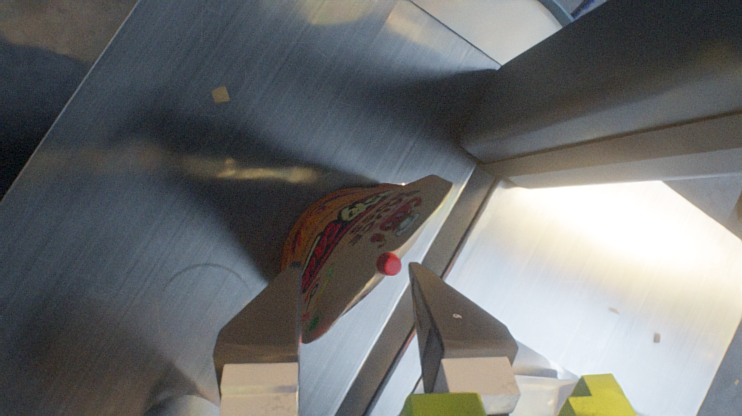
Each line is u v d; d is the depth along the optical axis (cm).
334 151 38.5
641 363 44.0
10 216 33.7
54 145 34.4
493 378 15.5
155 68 35.9
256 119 37.3
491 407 15.4
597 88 22.9
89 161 34.9
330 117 38.5
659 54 19.3
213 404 36.3
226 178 36.8
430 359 17.3
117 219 35.2
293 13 38.0
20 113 105.0
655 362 44.3
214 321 36.5
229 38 37.0
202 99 36.6
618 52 22.6
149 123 35.8
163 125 36.0
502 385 15.3
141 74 35.7
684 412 44.9
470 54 41.0
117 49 35.4
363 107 39.1
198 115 36.5
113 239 35.1
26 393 33.7
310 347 37.9
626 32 23.0
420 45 40.1
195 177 36.4
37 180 34.1
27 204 34.0
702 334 45.4
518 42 65.3
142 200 35.6
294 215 37.8
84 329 34.6
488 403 15.2
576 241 42.8
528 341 41.7
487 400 15.1
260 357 15.1
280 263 37.5
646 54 20.2
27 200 34.0
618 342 43.5
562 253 42.5
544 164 32.9
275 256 37.5
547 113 27.2
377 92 39.3
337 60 38.7
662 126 21.7
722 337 45.9
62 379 34.3
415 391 39.3
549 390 41.6
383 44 39.5
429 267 40.4
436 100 40.3
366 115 39.1
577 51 27.1
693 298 45.3
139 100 35.6
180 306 36.0
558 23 67.7
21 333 33.8
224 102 36.9
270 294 18.2
